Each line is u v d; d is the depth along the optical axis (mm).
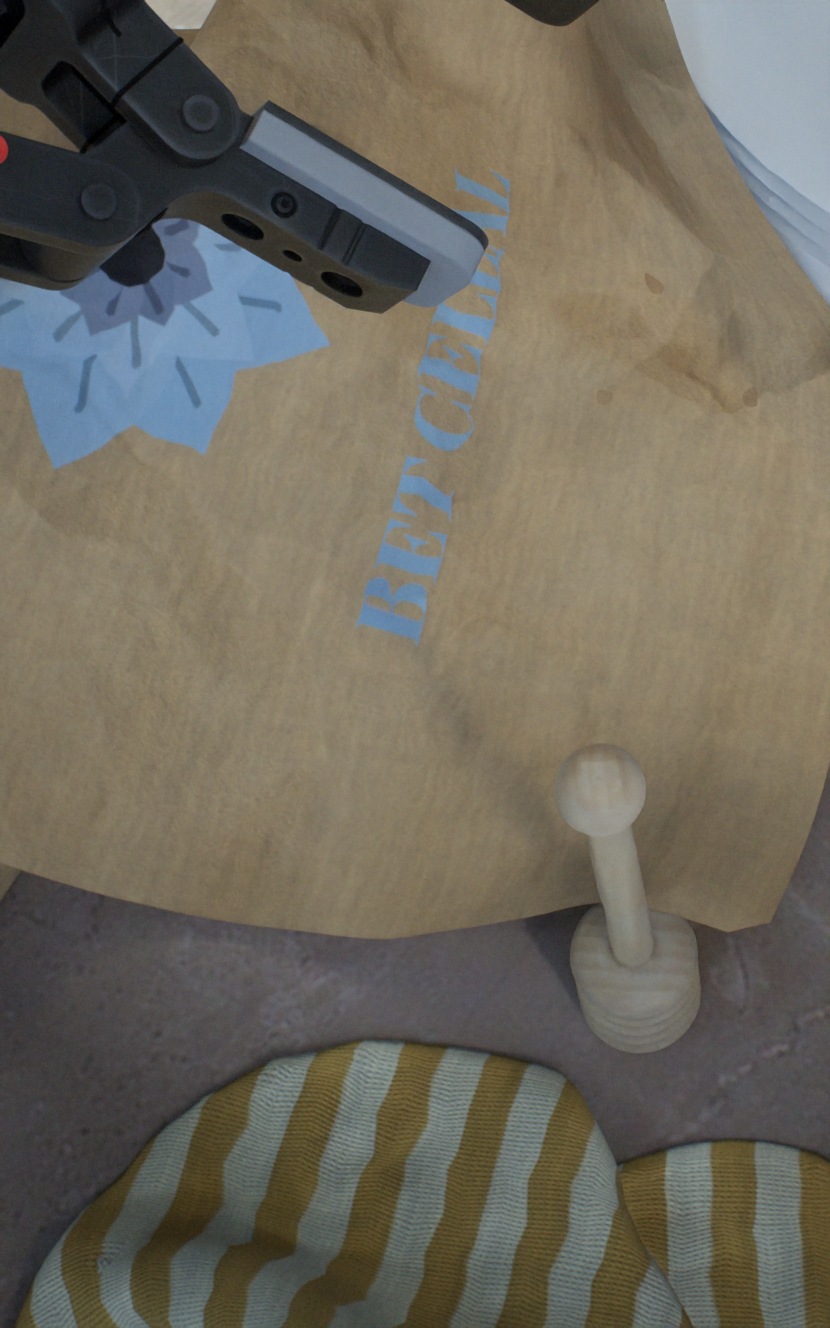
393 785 481
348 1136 452
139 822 473
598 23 501
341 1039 463
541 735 482
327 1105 455
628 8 481
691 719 483
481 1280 435
